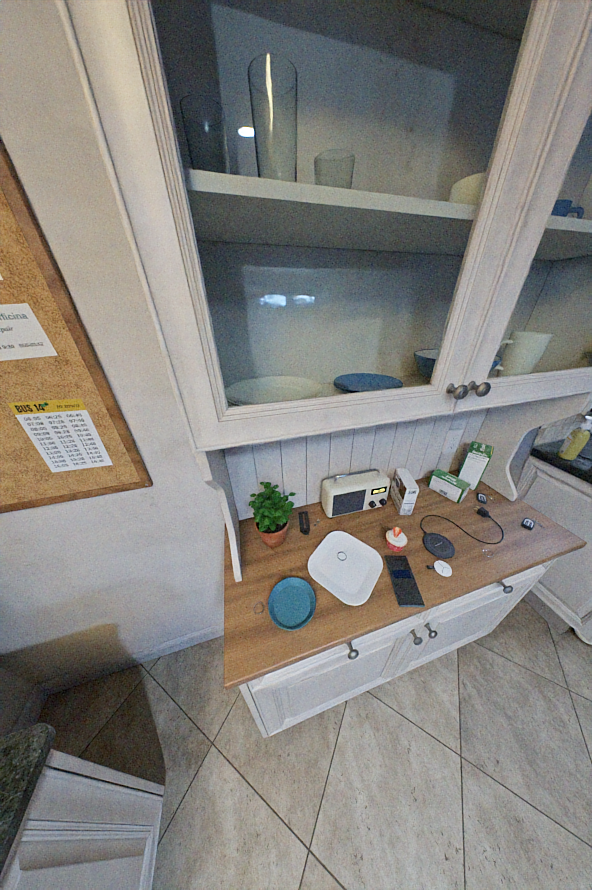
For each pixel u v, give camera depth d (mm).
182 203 260
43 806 429
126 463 668
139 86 214
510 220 372
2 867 335
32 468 603
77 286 474
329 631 587
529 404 859
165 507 789
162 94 223
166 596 1008
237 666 531
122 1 192
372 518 900
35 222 414
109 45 202
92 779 536
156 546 859
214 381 359
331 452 866
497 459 1001
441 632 910
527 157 337
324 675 745
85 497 673
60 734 981
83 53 200
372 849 766
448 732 976
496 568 724
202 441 403
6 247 417
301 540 818
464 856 756
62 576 803
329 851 764
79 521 723
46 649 953
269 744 953
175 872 738
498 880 723
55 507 680
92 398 567
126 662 1136
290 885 720
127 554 838
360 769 899
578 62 297
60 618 893
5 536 679
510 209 365
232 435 414
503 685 1095
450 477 993
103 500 712
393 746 946
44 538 717
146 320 532
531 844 771
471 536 822
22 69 347
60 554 760
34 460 596
